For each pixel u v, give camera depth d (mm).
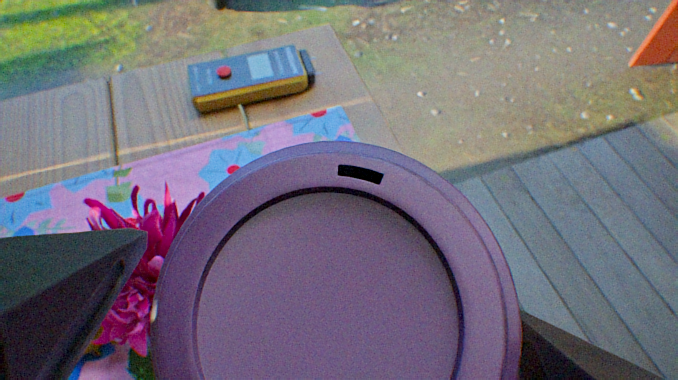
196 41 1848
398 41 1826
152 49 1822
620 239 1301
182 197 398
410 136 1538
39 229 382
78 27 1912
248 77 448
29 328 59
